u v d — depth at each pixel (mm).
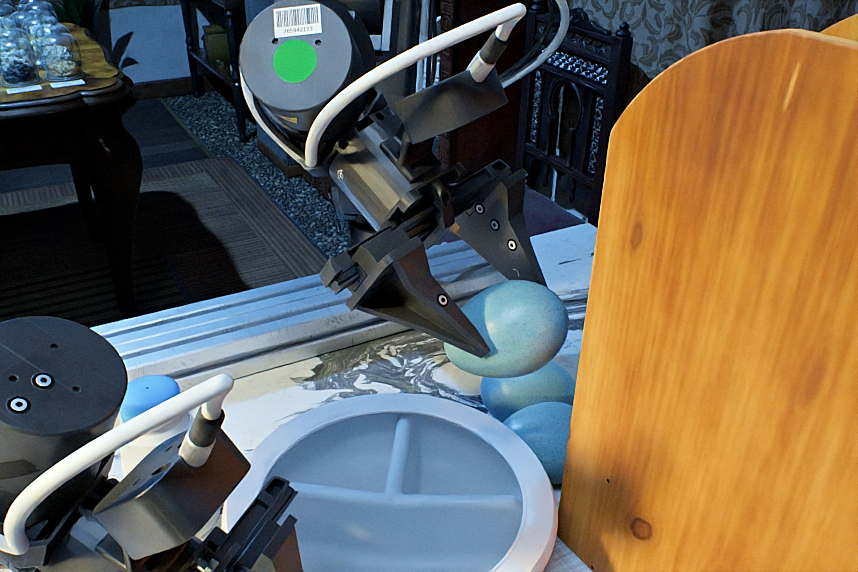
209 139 3857
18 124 1802
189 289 2527
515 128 2272
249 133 3929
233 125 4040
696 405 382
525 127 2172
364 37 442
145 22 4248
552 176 2347
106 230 2031
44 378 302
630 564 461
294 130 446
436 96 398
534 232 1922
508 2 2070
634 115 369
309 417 548
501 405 599
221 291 2518
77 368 313
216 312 699
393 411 558
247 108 4318
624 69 1789
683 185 354
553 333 455
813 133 292
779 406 338
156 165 3513
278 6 407
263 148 3625
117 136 1911
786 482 345
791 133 300
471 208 510
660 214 371
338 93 404
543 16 2000
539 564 439
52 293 2485
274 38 406
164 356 638
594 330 436
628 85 1914
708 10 1583
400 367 698
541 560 442
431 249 813
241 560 366
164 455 305
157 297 2472
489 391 604
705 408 377
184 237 2860
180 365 644
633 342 410
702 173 343
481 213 506
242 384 673
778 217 315
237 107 3712
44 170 3448
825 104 285
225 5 3464
